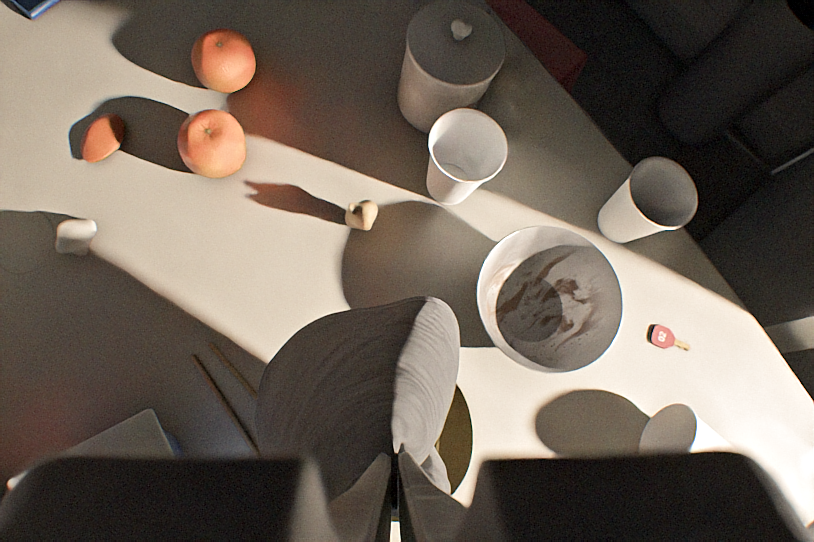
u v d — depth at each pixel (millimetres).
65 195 498
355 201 529
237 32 509
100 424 460
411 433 154
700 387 529
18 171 497
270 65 549
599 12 1518
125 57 534
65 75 523
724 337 544
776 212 1047
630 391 520
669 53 1519
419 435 166
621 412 515
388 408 157
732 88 1196
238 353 486
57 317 474
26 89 515
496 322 507
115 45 535
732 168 1460
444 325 343
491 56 466
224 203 514
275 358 375
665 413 505
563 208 553
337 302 506
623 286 542
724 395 531
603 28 1507
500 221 542
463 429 489
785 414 535
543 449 499
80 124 514
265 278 503
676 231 562
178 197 510
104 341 475
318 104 546
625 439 510
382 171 539
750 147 1485
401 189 537
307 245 514
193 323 487
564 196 556
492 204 545
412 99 510
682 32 1447
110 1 546
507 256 500
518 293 524
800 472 523
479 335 515
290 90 546
